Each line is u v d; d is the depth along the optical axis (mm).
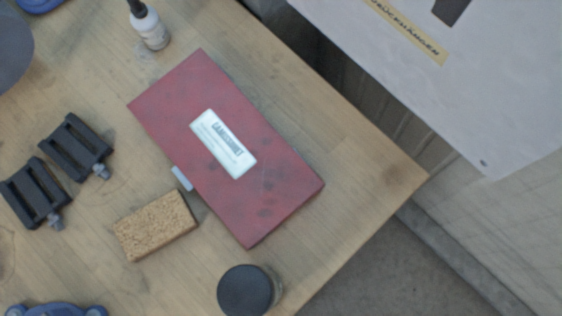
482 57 414
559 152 757
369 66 602
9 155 820
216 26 853
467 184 1135
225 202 748
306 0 597
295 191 746
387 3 462
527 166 863
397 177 781
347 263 1595
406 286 1571
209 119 777
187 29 854
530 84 393
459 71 457
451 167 1128
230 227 739
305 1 601
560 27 325
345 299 1571
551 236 1001
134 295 760
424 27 446
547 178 845
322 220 772
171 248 773
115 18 866
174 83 794
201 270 764
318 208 776
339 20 569
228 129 773
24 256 782
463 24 400
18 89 845
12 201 776
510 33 366
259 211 742
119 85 838
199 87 790
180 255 770
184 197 790
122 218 787
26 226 767
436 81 504
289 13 935
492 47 394
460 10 300
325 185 783
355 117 805
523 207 999
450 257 1535
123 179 801
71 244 782
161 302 756
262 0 819
